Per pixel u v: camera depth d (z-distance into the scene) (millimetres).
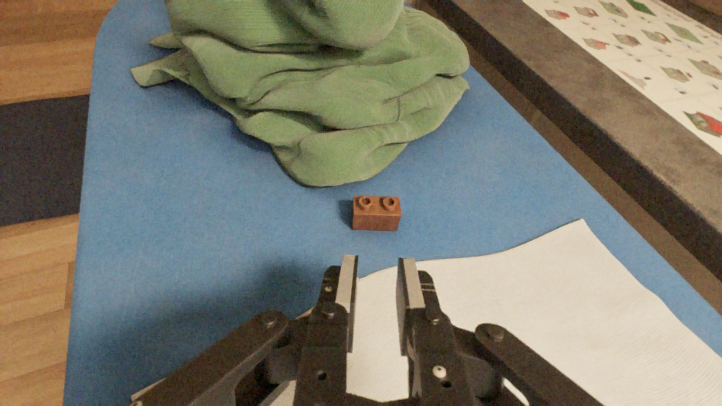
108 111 304
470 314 217
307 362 90
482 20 422
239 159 282
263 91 271
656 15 469
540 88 360
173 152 281
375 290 222
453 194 277
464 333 117
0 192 1277
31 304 1054
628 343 213
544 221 267
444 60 288
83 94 1650
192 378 90
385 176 283
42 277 1106
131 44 369
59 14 2065
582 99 336
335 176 255
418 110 297
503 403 110
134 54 359
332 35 222
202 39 261
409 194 273
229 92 268
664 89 357
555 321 218
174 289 213
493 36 403
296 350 110
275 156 282
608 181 521
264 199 260
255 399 108
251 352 99
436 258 240
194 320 203
